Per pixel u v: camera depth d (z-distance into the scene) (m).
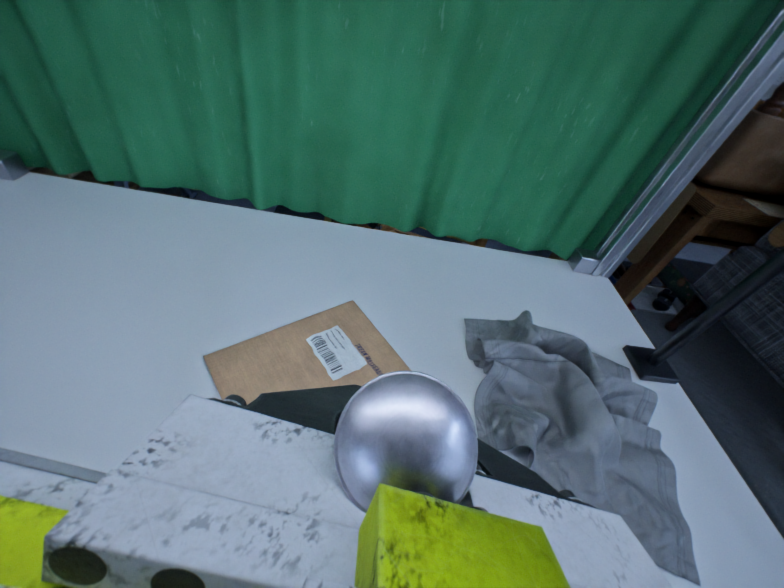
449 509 0.050
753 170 1.020
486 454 0.100
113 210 0.559
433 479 0.057
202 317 0.440
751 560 0.349
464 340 0.494
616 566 0.066
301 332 0.446
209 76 0.497
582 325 0.565
